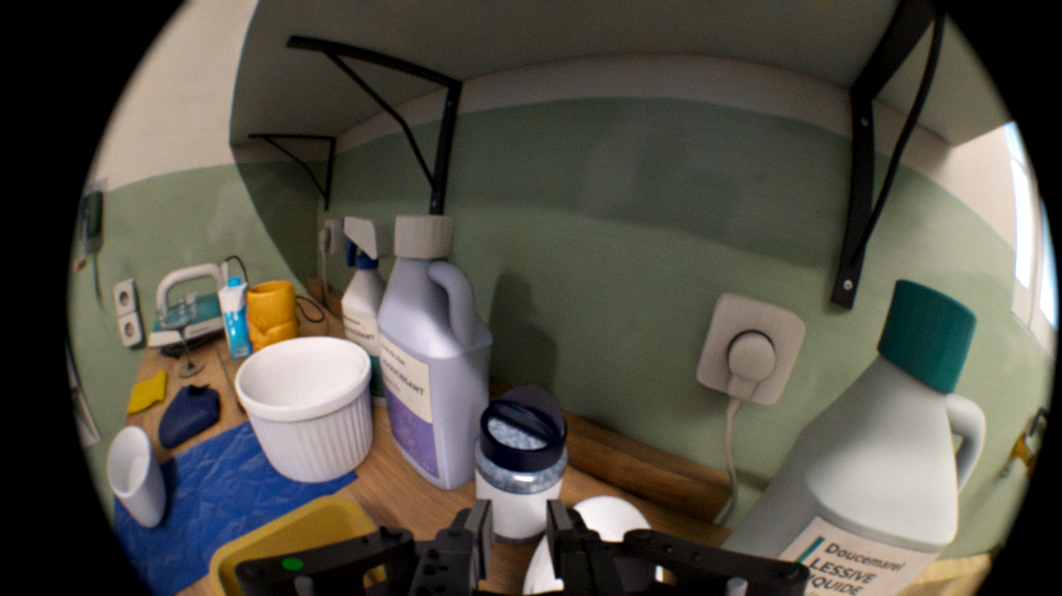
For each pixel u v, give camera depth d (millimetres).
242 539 88
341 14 126
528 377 401
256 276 591
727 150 227
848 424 99
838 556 76
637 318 311
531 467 198
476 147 363
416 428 258
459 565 52
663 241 280
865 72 95
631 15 166
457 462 270
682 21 156
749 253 241
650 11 154
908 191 134
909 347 74
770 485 155
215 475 154
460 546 69
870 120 132
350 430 253
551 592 52
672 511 287
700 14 139
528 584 158
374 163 497
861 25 54
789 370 205
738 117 211
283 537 118
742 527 161
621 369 333
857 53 85
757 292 245
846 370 207
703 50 191
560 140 305
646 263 294
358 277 331
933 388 61
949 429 54
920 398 65
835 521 82
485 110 344
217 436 200
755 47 154
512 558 217
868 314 186
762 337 205
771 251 230
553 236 337
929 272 136
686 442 311
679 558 60
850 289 188
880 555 58
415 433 263
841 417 107
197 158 291
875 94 110
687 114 234
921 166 115
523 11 176
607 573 51
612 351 333
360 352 318
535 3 163
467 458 280
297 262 710
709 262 262
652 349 310
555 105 296
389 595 56
